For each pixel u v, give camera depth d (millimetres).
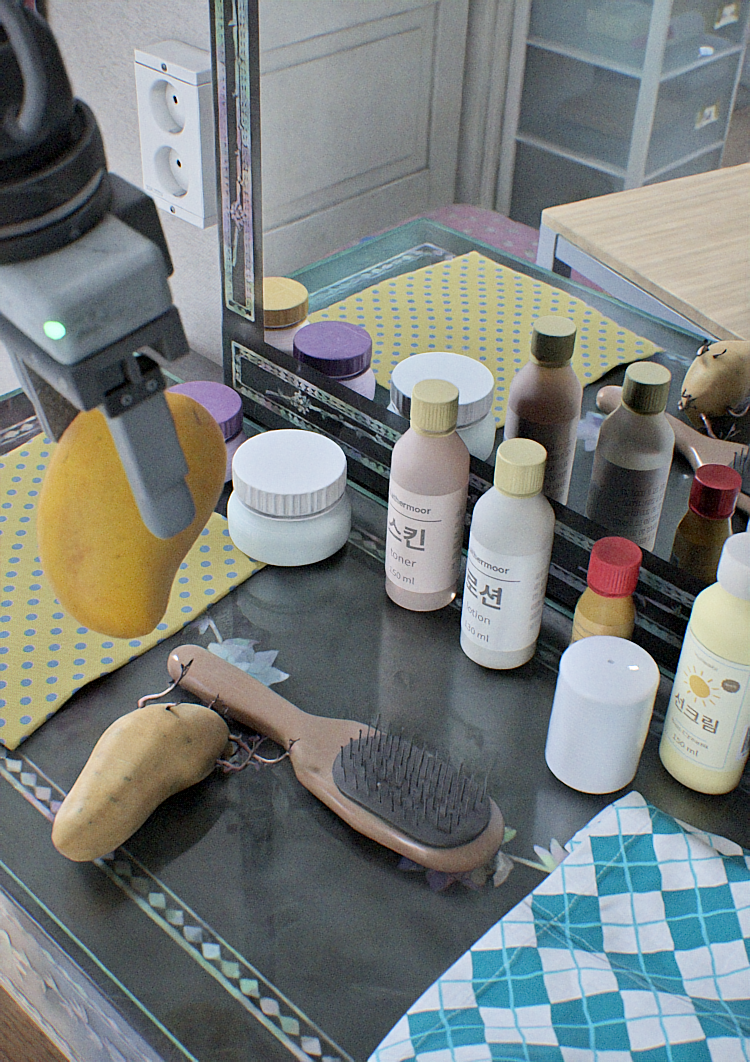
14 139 422
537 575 772
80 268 441
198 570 880
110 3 1022
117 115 1078
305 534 870
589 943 657
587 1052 591
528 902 674
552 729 734
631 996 617
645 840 696
